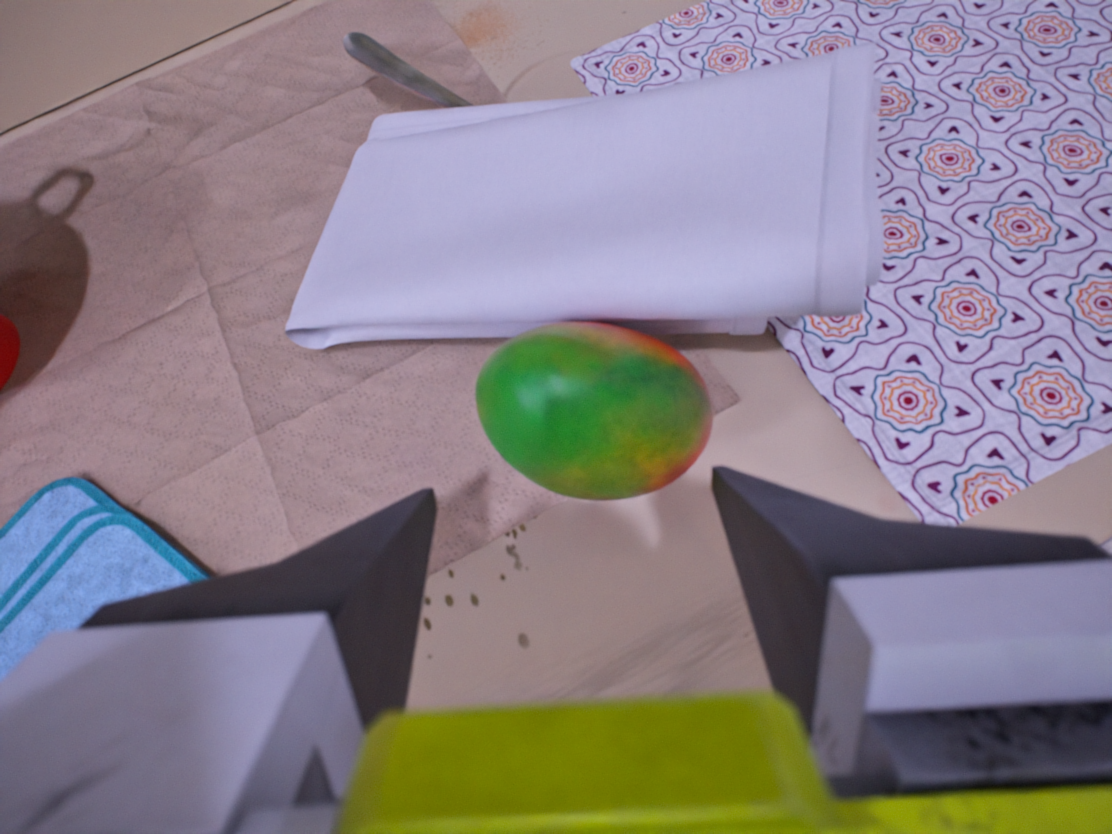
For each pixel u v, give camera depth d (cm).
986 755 6.3
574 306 21.1
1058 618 6.6
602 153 22.8
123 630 7.9
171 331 31.2
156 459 28.3
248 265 32.4
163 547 25.6
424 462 26.5
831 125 19.1
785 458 24.7
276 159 35.5
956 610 6.8
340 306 25.1
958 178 28.9
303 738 6.9
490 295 22.1
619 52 35.5
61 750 6.3
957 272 26.9
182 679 7.0
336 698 7.9
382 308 24.2
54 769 6.1
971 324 25.9
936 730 6.6
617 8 37.3
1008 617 6.7
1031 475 23.1
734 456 25.0
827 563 8.1
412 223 26.0
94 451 28.9
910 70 32.0
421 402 27.7
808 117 19.8
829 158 18.6
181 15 39.4
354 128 35.7
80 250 34.5
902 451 24.1
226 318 30.9
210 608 8.5
